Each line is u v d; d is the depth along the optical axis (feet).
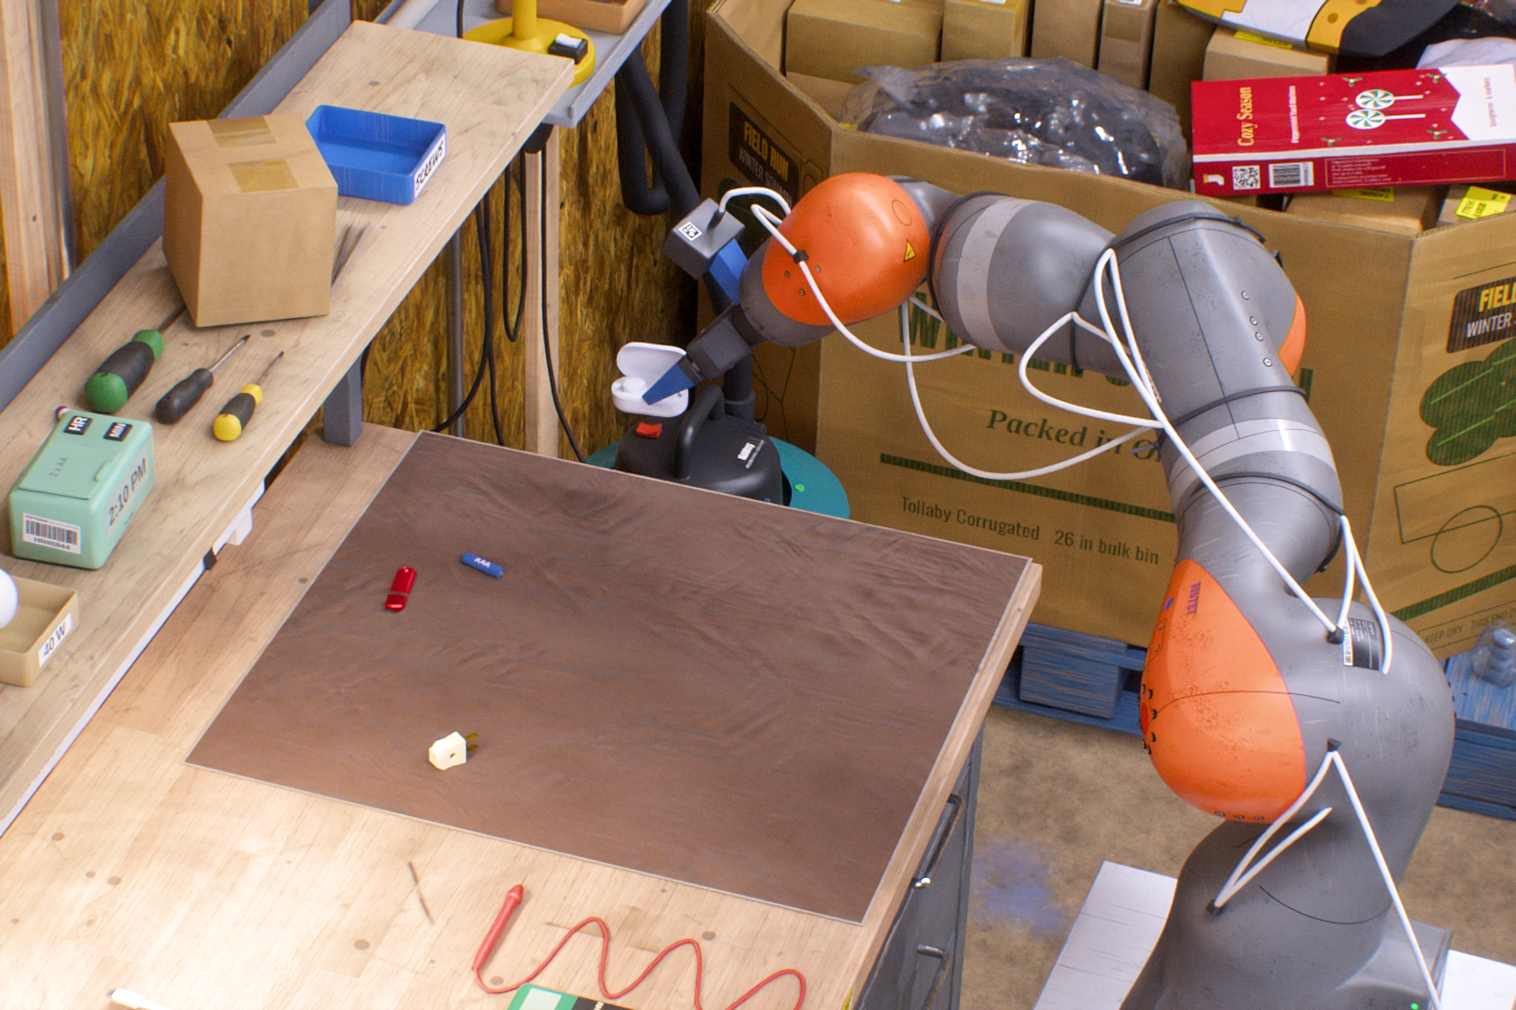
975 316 10.683
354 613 11.568
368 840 10.689
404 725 11.122
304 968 10.235
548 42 12.070
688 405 17.439
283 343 10.020
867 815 10.854
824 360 15.457
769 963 10.320
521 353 14.843
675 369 11.688
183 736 11.047
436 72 11.289
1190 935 9.799
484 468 12.240
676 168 14.400
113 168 10.778
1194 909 9.775
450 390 13.920
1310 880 9.606
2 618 8.815
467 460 12.275
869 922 10.475
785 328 11.328
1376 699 9.274
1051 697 16.020
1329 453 9.912
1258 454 9.763
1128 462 15.267
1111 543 15.510
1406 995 9.726
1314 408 14.849
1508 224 14.530
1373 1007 9.775
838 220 10.959
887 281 11.002
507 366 14.705
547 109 11.234
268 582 11.691
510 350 14.700
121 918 10.374
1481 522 15.380
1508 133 14.775
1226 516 9.660
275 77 11.036
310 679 11.288
